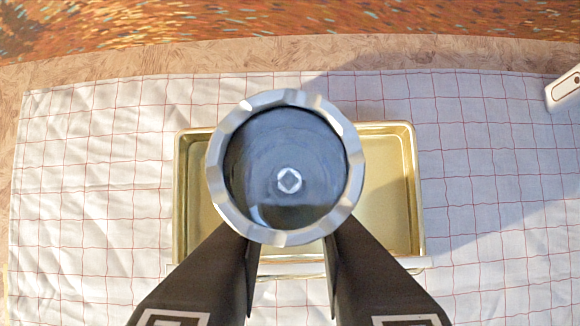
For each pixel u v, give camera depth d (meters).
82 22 0.467
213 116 0.519
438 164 0.496
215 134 0.078
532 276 0.460
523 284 0.458
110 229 0.492
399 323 0.076
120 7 0.446
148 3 0.444
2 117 0.534
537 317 0.448
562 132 0.499
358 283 0.094
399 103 0.514
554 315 0.447
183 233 0.464
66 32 0.486
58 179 0.509
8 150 0.522
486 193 0.485
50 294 0.476
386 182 0.486
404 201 0.480
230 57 0.537
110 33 0.503
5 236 0.495
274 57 0.535
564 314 0.446
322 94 0.520
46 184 0.508
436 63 0.526
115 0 0.430
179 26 0.503
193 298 0.085
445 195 0.487
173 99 0.526
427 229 0.479
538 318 0.448
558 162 0.490
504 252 0.469
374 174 0.489
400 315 0.079
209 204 0.488
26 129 0.527
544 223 0.474
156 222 0.492
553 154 0.493
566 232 0.469
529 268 0.462
